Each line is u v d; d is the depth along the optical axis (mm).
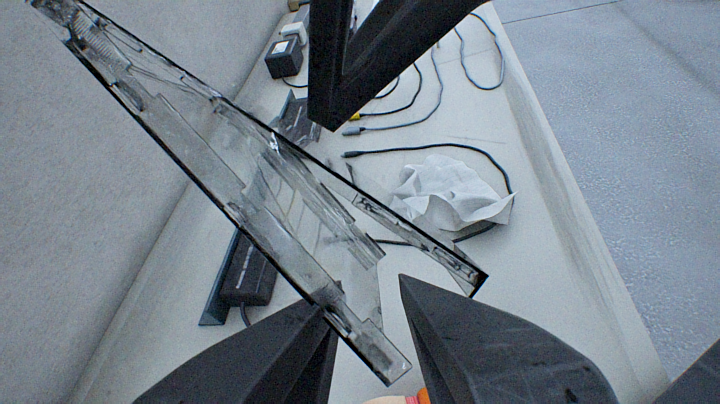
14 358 407
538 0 2783
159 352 473
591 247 432
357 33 145
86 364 486
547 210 482
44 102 465
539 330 64
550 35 2394
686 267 1199
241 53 983
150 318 514
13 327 409
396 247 498
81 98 515
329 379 103
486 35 848
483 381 52
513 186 523
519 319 70
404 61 90
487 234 478
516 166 548
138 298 545
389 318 431
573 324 379
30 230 435
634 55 2038
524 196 506
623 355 350
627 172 1511
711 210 1313
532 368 53
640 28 2205
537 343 60
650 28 2181
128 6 615
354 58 150
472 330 69
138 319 518
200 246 590
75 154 499
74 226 488
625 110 1760
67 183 484
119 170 566
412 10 83
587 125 1751
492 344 62
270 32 1186
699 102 1683
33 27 460
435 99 718
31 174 442
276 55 903
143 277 572
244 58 997
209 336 471
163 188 654
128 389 447
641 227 1331
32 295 431
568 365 52
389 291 455
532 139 579
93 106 533
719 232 1252
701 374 297
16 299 414
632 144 1606
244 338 79
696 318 1093
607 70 2003
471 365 56
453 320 75
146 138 626
